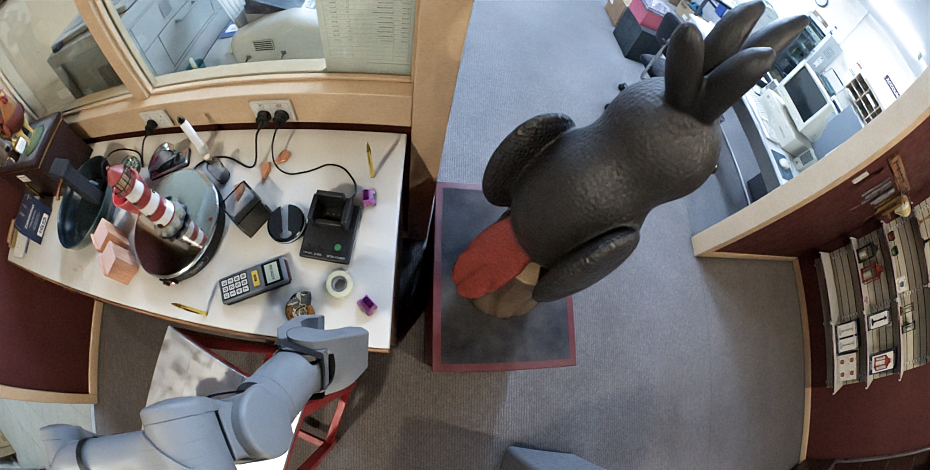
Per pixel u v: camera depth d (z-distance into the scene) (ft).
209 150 2.326
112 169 1.170
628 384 4.763
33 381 1.411
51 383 1.845
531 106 6.513
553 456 3.863
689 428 4.572
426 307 4.304
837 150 2.444
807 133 3.960
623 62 7.900
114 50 1.319
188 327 3.968
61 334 2.379
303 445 3.745
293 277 2.107
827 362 4.652
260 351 3.346
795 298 6.197
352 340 1.307
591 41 7.985
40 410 2.028
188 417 0.488
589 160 1.202
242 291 1.913
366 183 2.440
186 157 2.217
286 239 2.100
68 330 2.579
